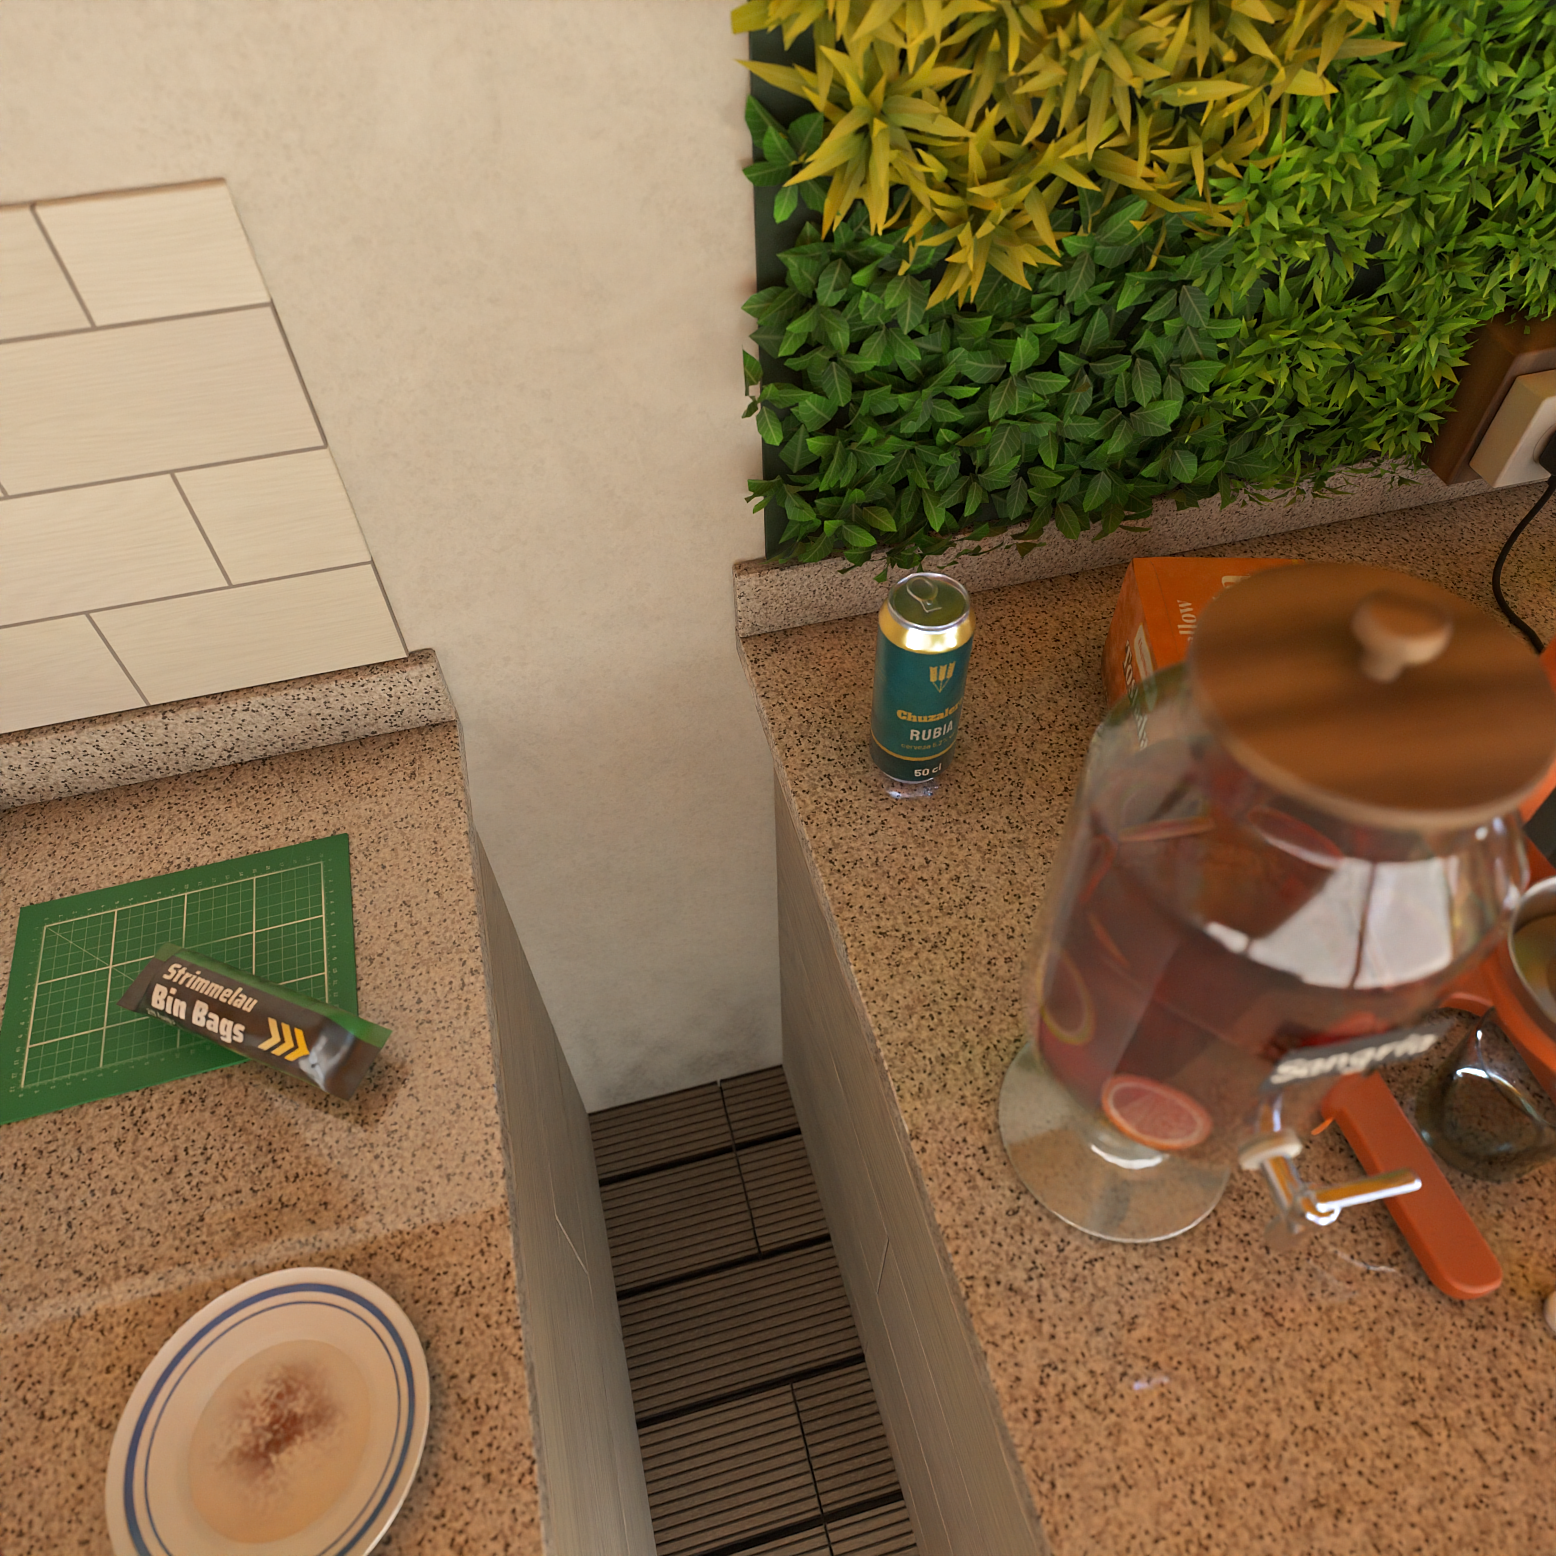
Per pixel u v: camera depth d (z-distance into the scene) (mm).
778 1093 1682
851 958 770
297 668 882
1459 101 708
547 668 962
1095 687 926
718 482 861
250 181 624
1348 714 362
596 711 1018
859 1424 1407
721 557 918
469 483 805
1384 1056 433
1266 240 751
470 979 799
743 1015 1555
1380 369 872
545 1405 796
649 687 1012
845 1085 1114
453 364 735
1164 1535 562
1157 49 631
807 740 895
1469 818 343
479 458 792
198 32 568
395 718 933
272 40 578
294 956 809
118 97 580
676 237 709
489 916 1052
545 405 774
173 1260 681
